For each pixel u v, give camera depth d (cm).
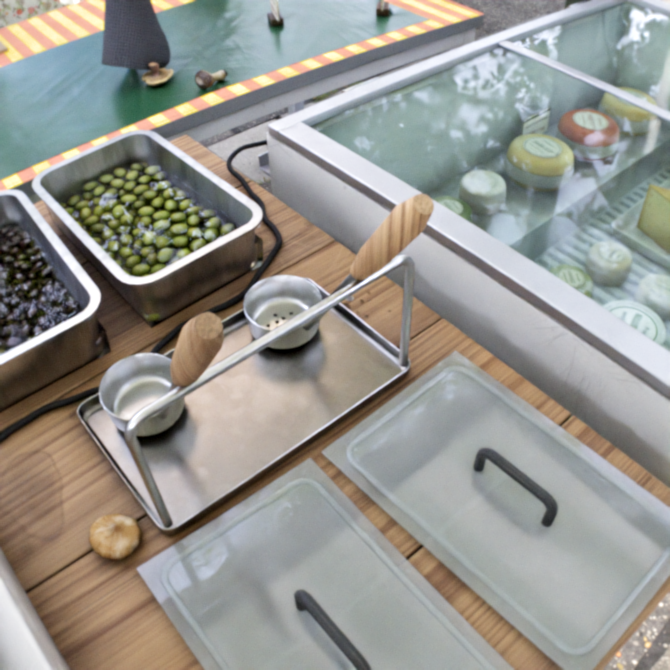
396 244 43.6
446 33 134.4
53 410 60.8
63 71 125.3
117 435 58.5
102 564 50.3
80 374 63.7
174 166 79.3
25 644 37.3
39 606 47.8
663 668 118.9
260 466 56.0
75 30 140.5
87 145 104.9
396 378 60.7
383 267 47.6
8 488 55.1
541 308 61.5
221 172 86.2
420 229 42.0
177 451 57.2
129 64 113.1
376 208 74.3
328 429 57.8
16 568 49.9
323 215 83.7
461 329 73.0
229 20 138.0
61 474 56.0
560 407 59.2
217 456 56.8
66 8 151.6
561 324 60.6
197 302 69.9
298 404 60.3
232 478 55.3
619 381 57.9
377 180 74.0
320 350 64.6
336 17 136.8
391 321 67.2
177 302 67.8
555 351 62.8
